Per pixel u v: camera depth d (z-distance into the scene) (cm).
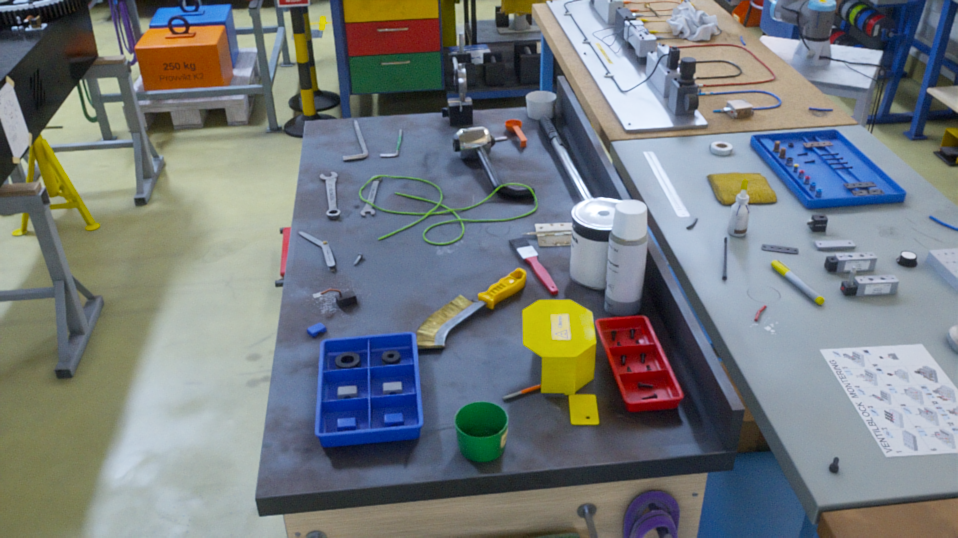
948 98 395.7
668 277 148.5
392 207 187.8
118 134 445.6
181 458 252.2
